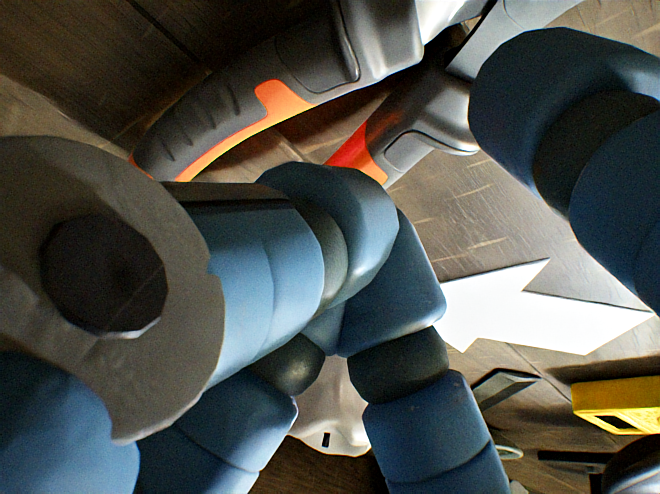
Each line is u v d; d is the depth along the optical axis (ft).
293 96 0.374
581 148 0.184
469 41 0.342
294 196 0.212
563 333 0.861
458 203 0.581
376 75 0.345
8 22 0.450
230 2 0.392
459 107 0.370
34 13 0.436
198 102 0.408
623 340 0.854
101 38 0.448
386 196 0.266
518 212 0.577
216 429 0.227
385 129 0.406
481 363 1.096
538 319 0.825
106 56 0.467
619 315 0.763
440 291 0.275
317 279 0.177
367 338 0.255
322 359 0.263
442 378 0.261
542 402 1.303
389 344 0.254
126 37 0.443
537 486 3.036
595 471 1.816
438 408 0.244
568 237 0.605
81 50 0.465
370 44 0.325
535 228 0.600
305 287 0.168
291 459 2.413
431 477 0.240
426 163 0.528
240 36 0.420
